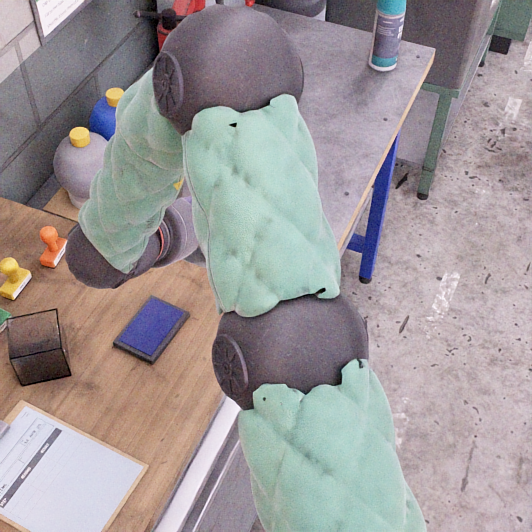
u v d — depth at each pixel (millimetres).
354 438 473
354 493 470
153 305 1261
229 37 483
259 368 479
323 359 477
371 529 464
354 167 1597
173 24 1408
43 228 1293
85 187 1434
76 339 1234
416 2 2196
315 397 473
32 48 1384
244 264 490
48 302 1281
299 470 470
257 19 496
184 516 1115
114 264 769
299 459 473
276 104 492
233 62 479
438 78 2349
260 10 1964
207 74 481
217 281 499
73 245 791
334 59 1834
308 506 465
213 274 501
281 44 499
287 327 477
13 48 1335
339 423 470
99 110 1495
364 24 2317
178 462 1102
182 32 494
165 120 546
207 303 1283
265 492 493
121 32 1653
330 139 1652
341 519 466
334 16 2339
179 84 488
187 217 914
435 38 2255
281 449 479
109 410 1154
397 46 1764
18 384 1180
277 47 494
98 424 1139
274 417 477
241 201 483
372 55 1791
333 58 1837
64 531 1033
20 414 1144
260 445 483
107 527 1038
